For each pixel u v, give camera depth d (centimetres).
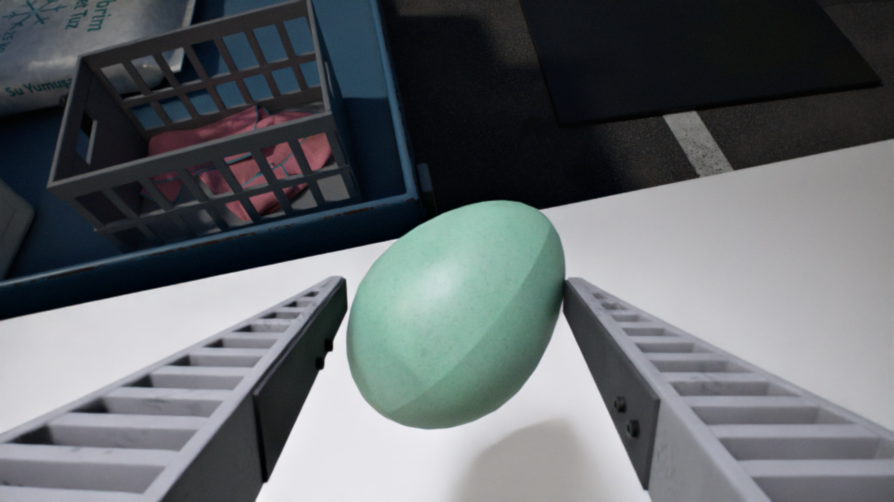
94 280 61.8
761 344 29.2
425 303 13.9
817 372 28.1
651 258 32.8
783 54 167.6
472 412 14.8
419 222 64.0
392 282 14.5
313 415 29.8
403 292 14.2
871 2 180.4
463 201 152.5
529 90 173.9
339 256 35.4
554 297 15.2
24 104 108.2
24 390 32.5
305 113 102.6
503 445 27.9
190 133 100.5
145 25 108.9
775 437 7.4
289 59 96.0
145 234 82.6
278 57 115.9
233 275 35.5
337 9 123.1
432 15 201.1
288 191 90.3
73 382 32.5
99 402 8.6
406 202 60.5
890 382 27.4
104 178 71.7
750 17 178.6
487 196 152.6
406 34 196.5
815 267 31.3
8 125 114.2
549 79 172.3
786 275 31.2
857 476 6.5
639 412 9.4
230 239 60.3
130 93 111.3
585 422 28.1
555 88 169.8
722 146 153.3
